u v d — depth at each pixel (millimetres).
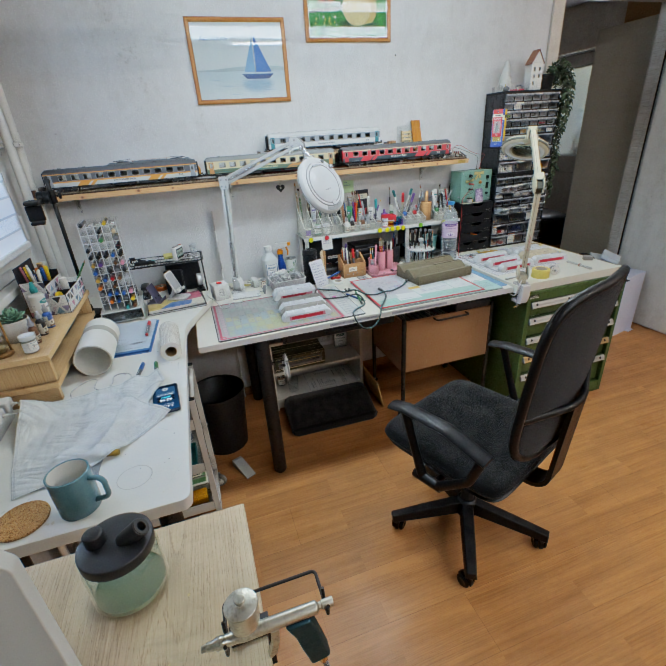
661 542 1550
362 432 2215
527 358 2142
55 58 1702
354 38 2007
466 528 1521
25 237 1702
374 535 1649
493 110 2236
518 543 1581
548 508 1715
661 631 1285
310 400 2321
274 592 1467
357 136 2188
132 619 564
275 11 1875
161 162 1835
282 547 1626
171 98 1880
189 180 1903
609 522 1639
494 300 2221
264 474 1983
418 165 2203
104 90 1793
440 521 1689
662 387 2416
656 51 2702
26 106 1732
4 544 799
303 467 2009
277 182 2168
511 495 1785
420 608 1389
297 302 1844
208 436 1808
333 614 1389
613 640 1271
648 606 1353
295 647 1306
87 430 1091
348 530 1677
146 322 1729
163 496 883
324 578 1503
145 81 1825
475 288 1951
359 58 2060
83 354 1413
